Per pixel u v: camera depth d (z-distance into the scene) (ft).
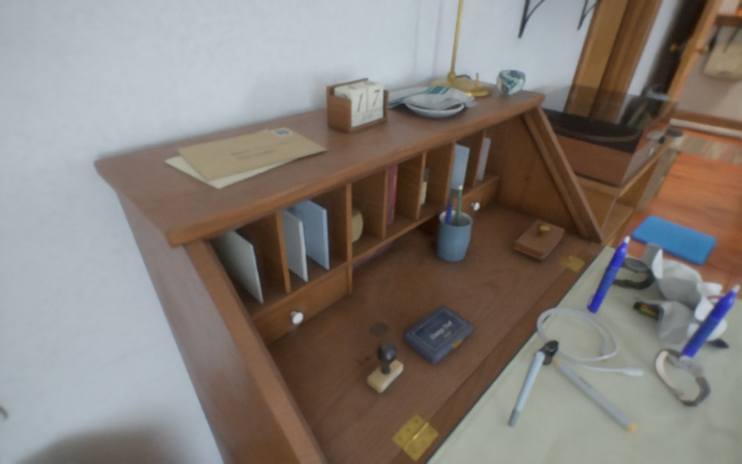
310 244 2.081
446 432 1.603
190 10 1.668
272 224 1.703
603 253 2.714
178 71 1.732
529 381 1.444
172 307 1.807
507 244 2.780
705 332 1.773
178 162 1.546
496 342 2.015
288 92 2.183
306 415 1.645
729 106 12.880
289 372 1.821
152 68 1.655
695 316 1.983
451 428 1.618
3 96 1.362
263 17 1.907
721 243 7.483
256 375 1.235
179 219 1.205
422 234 2.854
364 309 2.185
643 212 8.373
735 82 12.559
